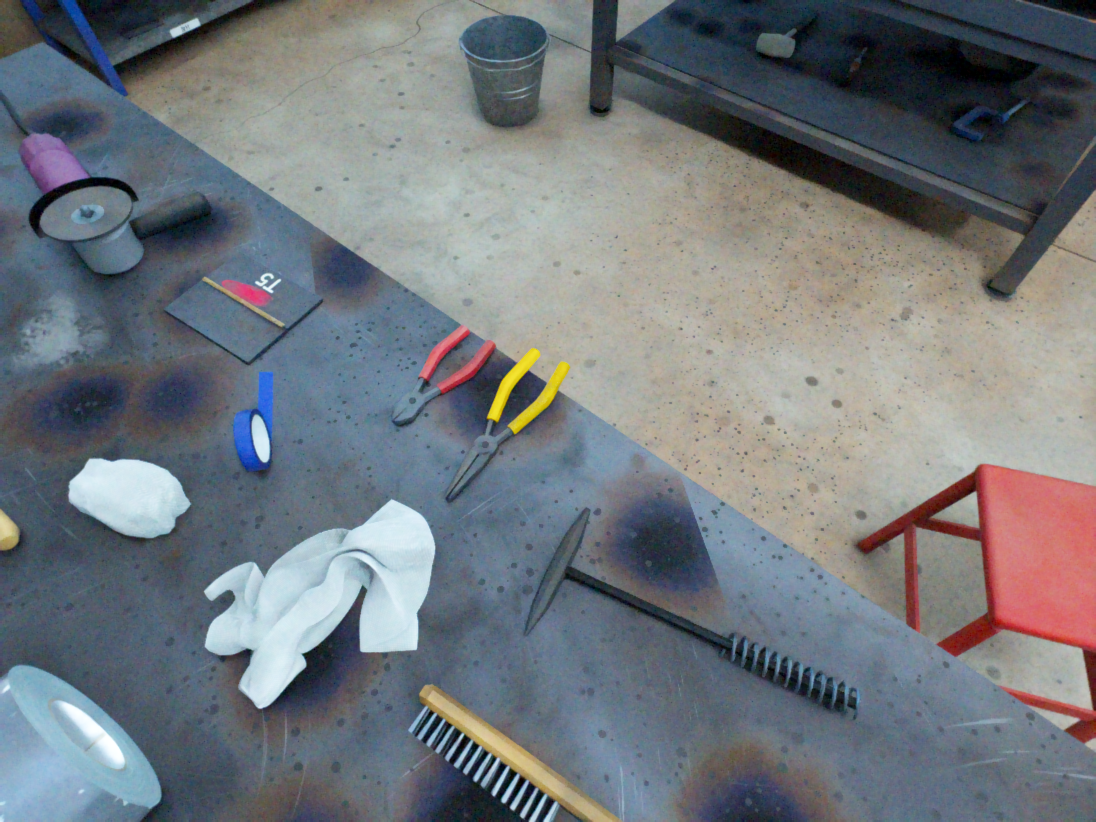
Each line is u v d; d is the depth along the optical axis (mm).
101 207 842
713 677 591
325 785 551
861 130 2013
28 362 801
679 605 626
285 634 575
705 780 548
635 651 604
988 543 1080
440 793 546
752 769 551
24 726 448
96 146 1033
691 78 2195
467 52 2261
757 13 2400
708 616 620
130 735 575
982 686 584
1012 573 1048
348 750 564
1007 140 1969
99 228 815
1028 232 1804
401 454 722
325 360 796
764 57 2243
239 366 793
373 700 586
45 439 741
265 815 540
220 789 551
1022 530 1087
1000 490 1126
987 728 566
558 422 741
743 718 572
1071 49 1486
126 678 600
